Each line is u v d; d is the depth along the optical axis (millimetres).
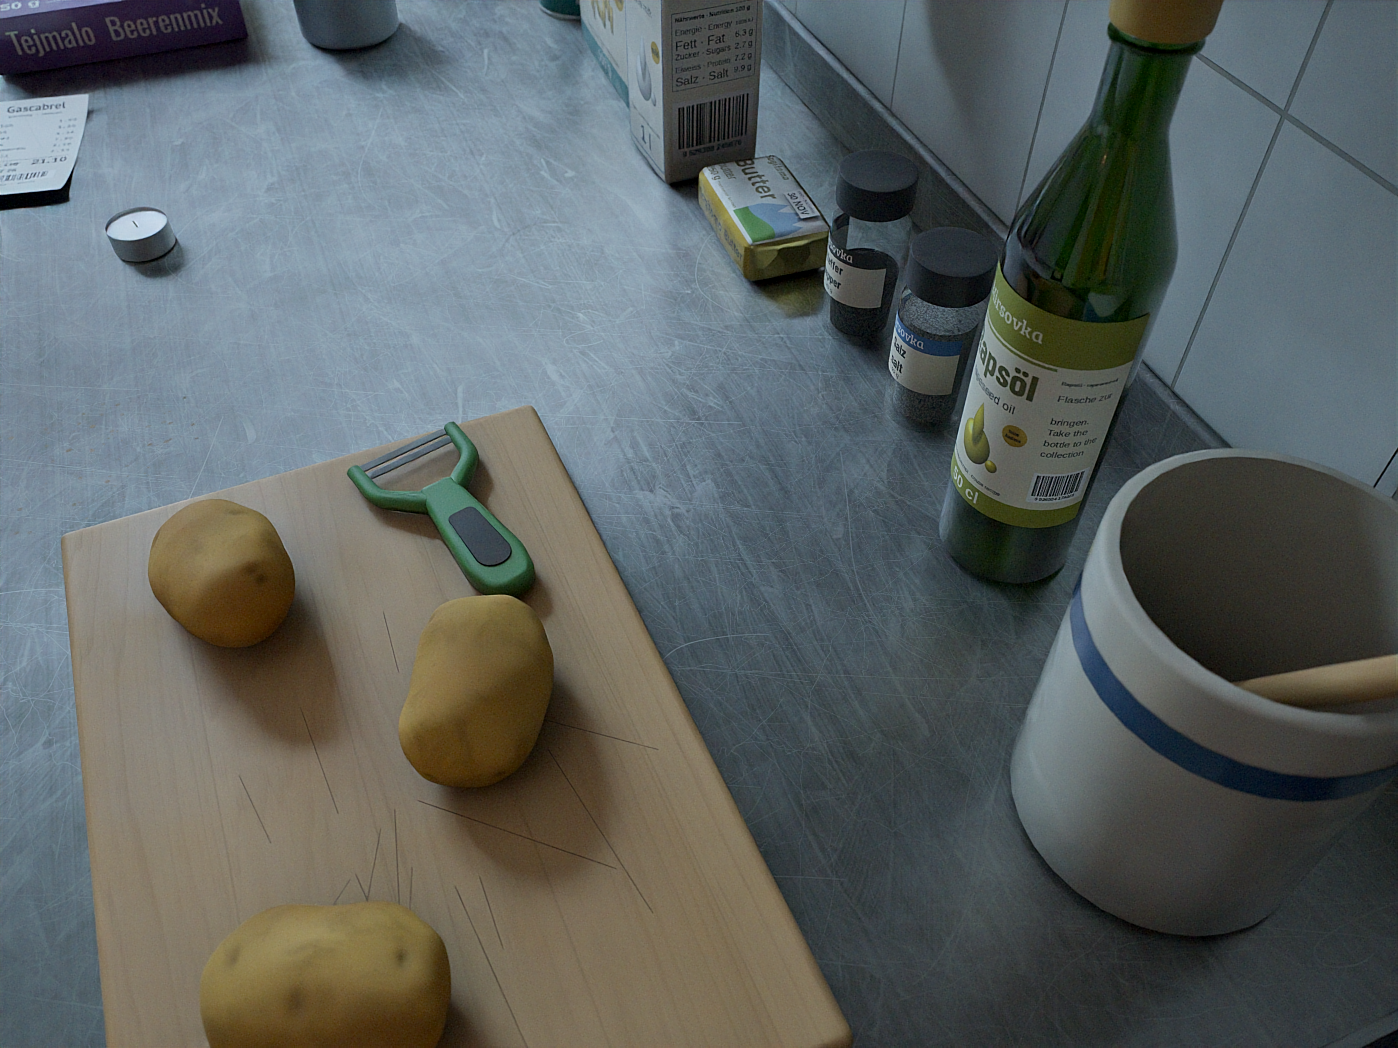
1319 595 436
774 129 855
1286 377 512
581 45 943
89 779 467
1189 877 411
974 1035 422
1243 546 443
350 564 544
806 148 837
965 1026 424
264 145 835
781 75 903
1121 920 451
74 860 465
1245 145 498
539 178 808
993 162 678
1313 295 486
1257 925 450
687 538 583
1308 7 451
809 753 500
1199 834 390
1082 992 432
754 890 438
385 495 559
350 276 729
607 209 782
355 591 533
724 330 696
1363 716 339
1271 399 524
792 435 634
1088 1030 423
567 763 474
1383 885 462
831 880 461
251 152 828
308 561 545
